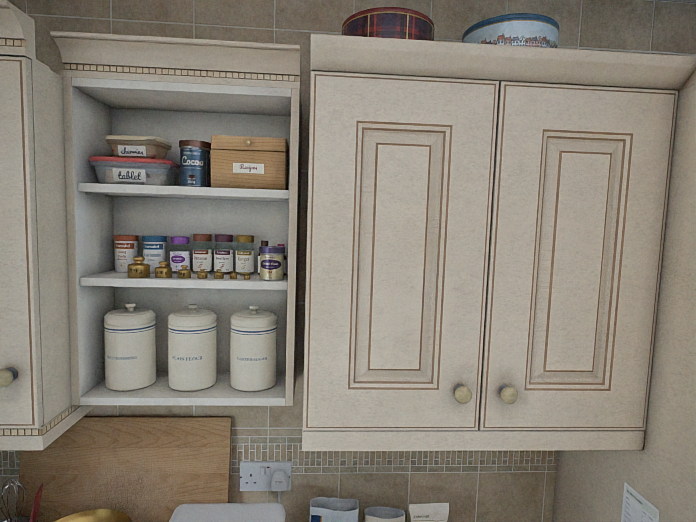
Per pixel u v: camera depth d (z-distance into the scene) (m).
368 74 0.852
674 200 0.902
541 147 0.885
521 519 1.322
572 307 0.922
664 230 0.921
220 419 1.214
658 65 0.851
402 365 0.910
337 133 0.856
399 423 0.920
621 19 1.202
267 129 1.150
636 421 0.955
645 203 0.910
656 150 0.901
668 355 0.907
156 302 1.173
